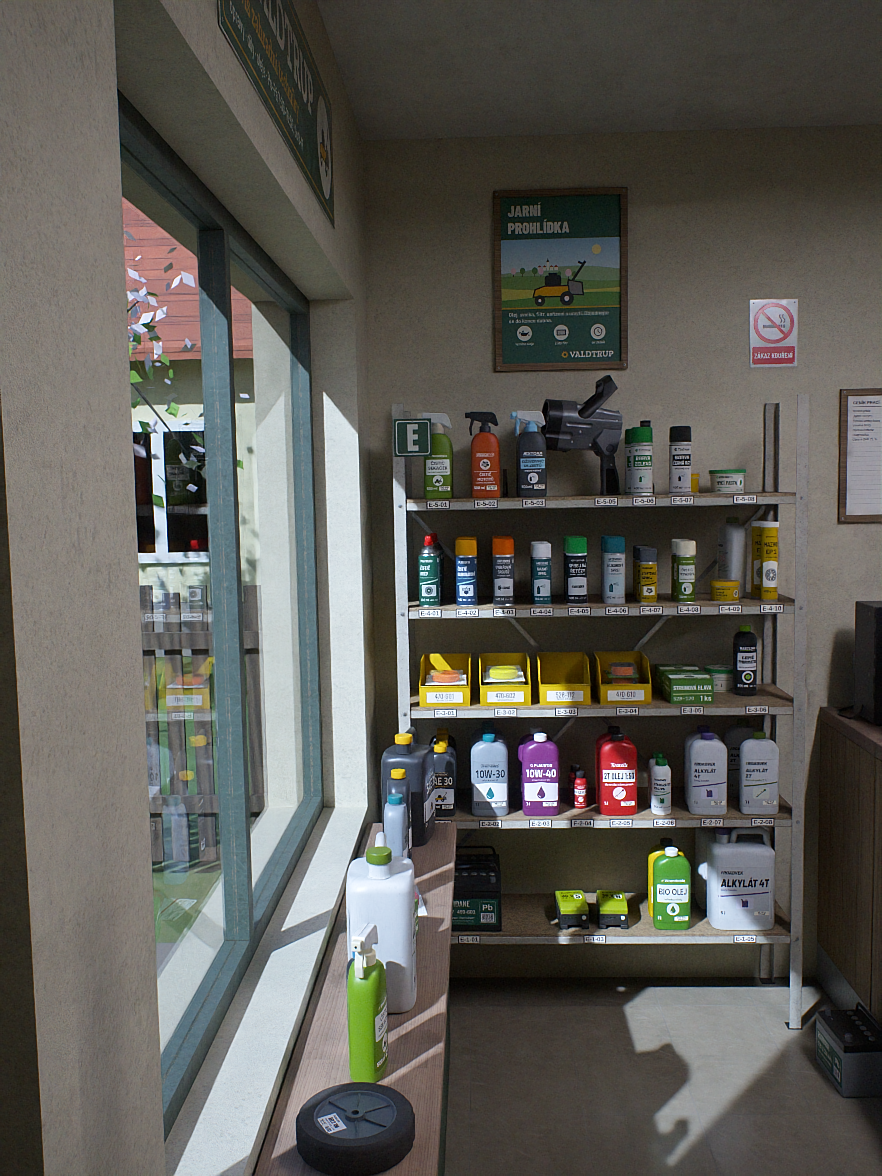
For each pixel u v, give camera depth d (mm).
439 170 3423
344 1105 1668
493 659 3457
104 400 1002
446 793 3272
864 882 3144
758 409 3455
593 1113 2864
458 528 3527
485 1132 2789
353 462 3171
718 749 3229
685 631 3531
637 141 3391
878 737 3094
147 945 1105
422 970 2222
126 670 1053
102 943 975
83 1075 924
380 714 3595
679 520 3498
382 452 3513
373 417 3504
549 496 3350
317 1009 2064
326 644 3225
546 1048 3198
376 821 3541
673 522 3499
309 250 2476
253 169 1842
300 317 3093
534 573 3212
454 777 3278
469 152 3414
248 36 1662
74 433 926
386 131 3341
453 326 3467
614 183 3406
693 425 3467
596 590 3529
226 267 2083
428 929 2427
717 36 2674
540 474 3173
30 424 834
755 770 3231
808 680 3531
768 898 3267
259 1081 1762
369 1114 1642
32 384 839
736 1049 3172
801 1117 2828
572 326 3443
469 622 3555
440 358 3478
